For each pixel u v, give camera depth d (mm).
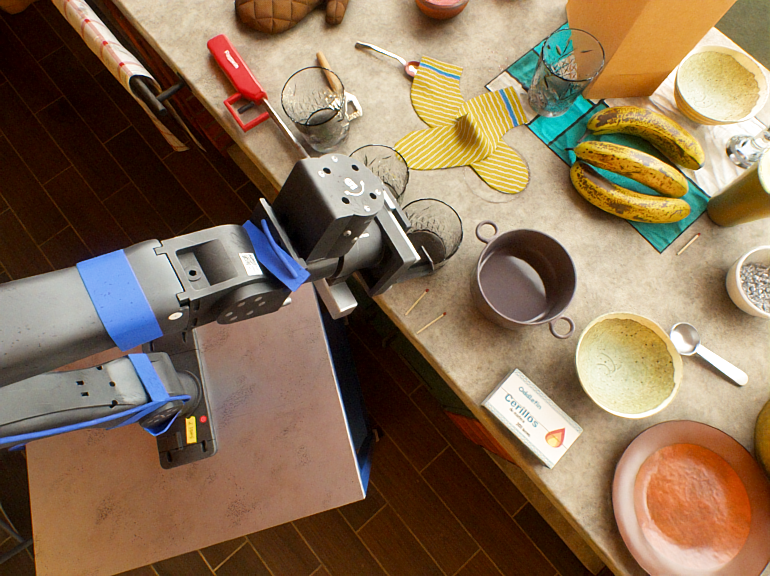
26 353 246
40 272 1539
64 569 561
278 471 589
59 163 1639
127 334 282
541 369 577
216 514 576
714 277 607
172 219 1587
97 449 595
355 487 584
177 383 501
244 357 624
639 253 615
